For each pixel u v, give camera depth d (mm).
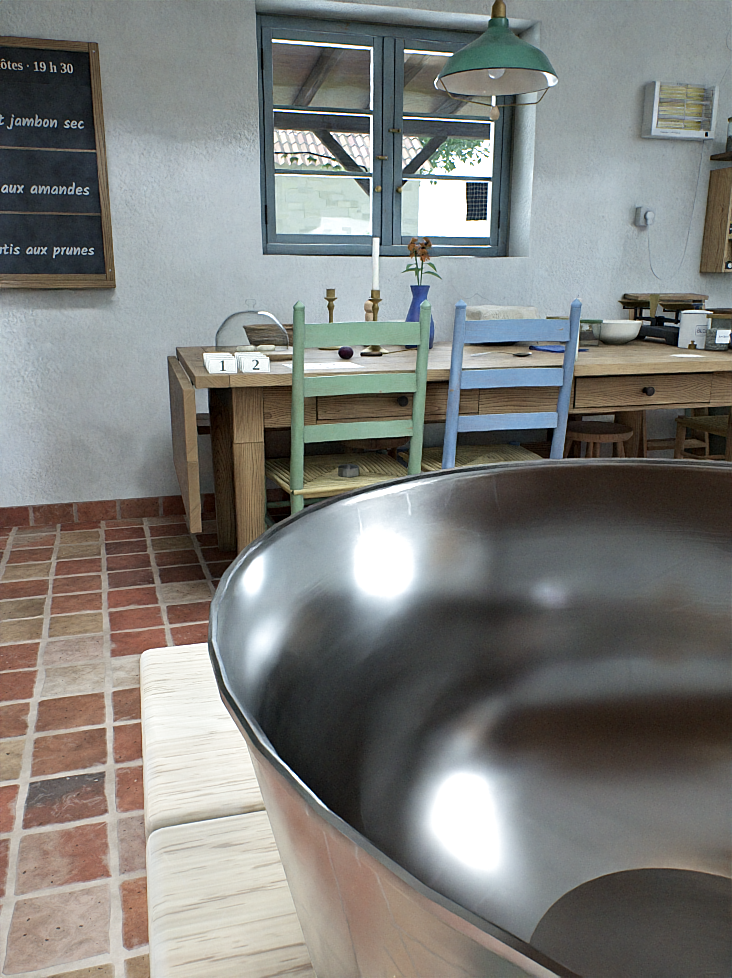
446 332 3653
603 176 3669
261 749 100
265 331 2994
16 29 2925
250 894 219
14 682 2084
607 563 258
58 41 2938
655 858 225
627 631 259
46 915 1330
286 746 170
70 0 2947
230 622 145
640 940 199
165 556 3014
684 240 3863
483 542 247
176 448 2721
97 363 3287
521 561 253
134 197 3168
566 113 3550
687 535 256
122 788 1657
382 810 206
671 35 3591
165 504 3500
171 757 281
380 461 2533
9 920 1321
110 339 3276
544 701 252
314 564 200
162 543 3157
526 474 252
